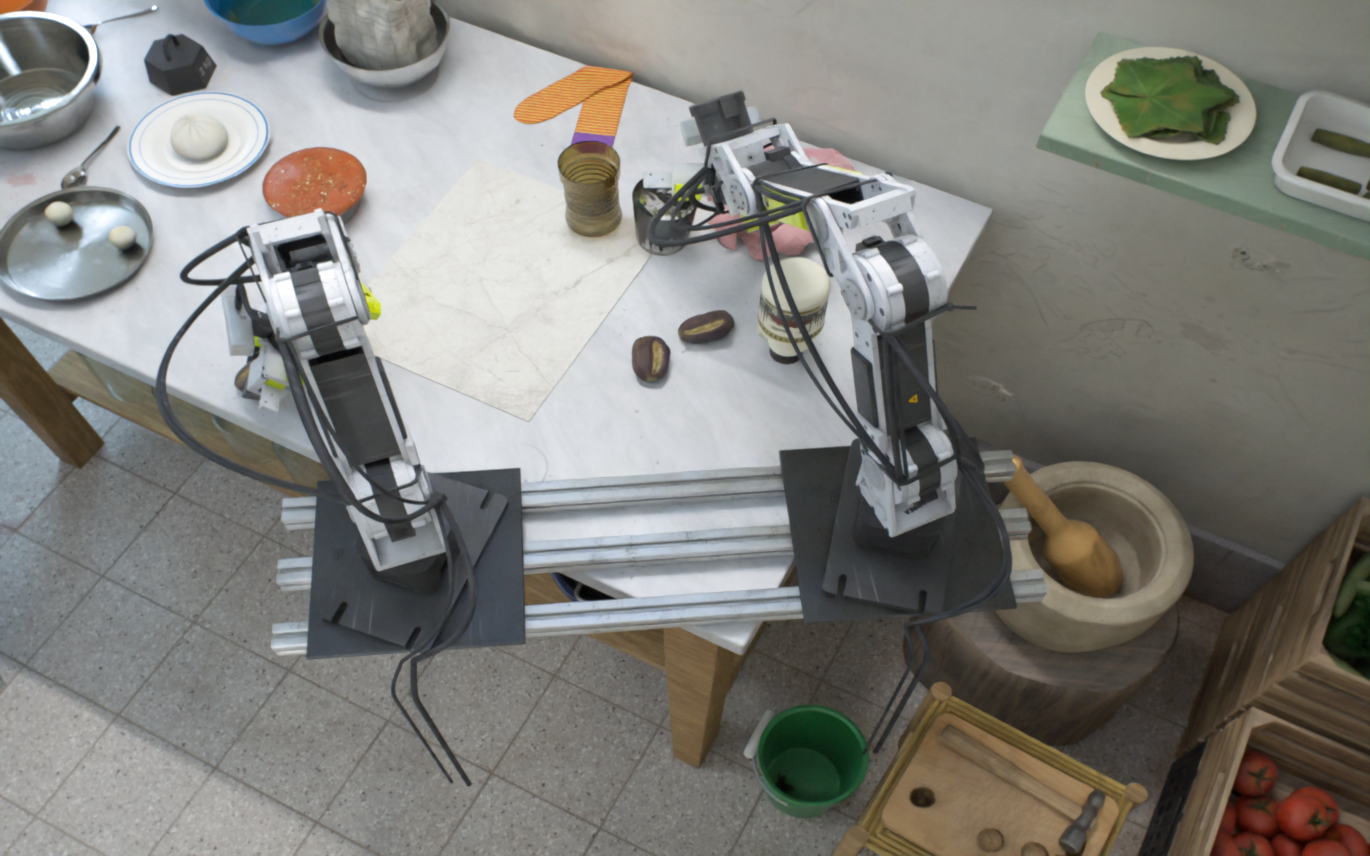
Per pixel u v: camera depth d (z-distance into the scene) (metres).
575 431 1.550
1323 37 1.328
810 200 1.176
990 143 1.667
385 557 1.329
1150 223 1.654
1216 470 2.024
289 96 1.842
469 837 2.128
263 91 1.847
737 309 1.645
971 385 2.136
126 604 2.345
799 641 2.308
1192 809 1.927
